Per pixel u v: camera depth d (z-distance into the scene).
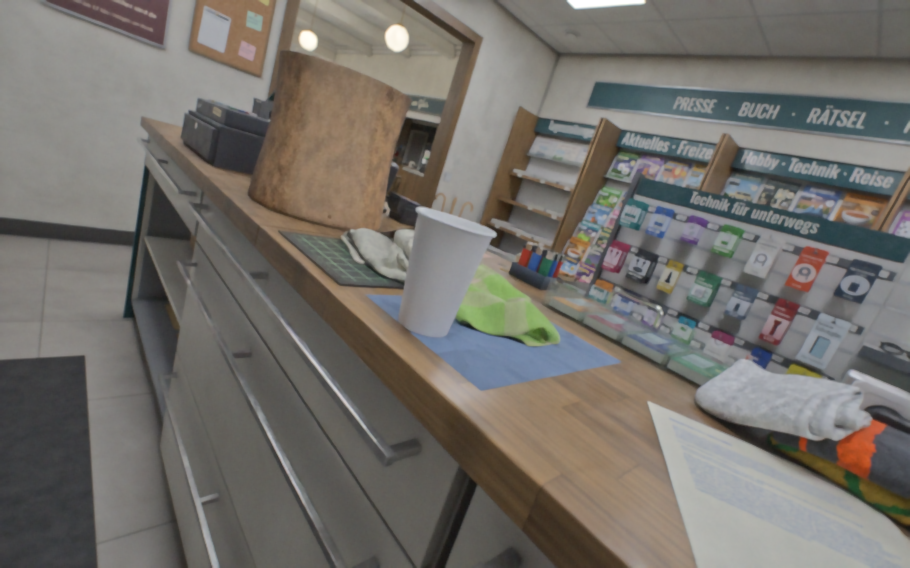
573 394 0.420
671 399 0.495
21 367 1.440
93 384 1.476
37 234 2.415
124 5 2.284
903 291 1.476
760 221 1.780
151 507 1.121
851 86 2.875
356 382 0.487
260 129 1.129
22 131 2.228
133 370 1.609
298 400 0.590
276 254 0.605
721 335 1.752
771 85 3.200
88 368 1.543
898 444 0.397
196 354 0.987
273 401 0.652
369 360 0.418
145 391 1.523
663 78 3.779
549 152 4.514
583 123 4.198
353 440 0.483
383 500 0.435
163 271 1.550
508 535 0.321
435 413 0.344
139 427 1.361
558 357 0.510
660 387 0.524
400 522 0.413
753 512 0.314
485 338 0.493
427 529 0.385
